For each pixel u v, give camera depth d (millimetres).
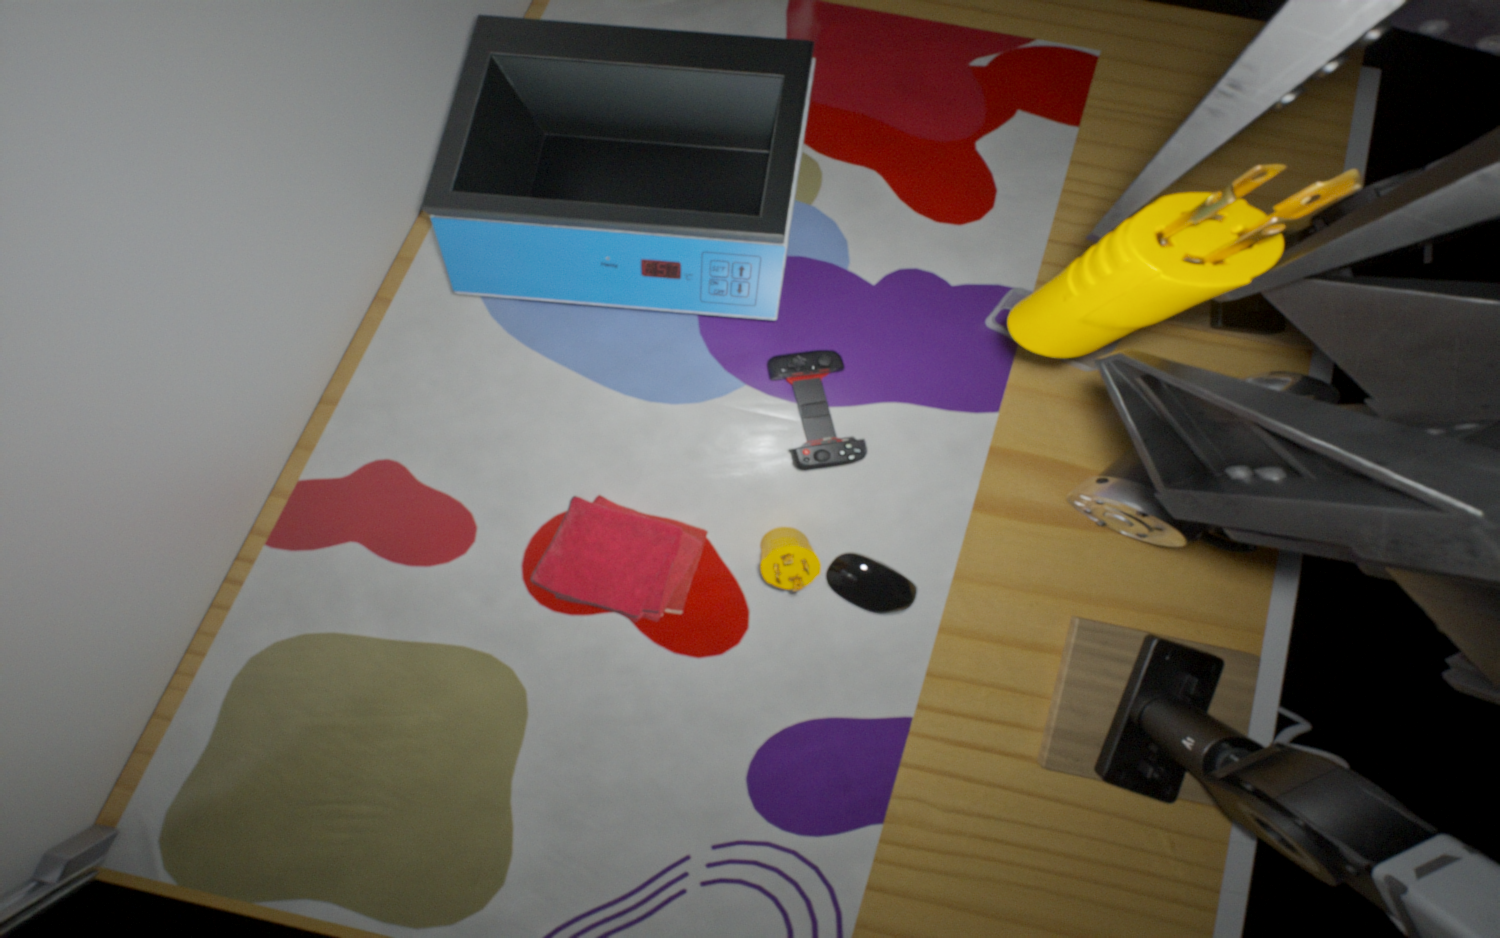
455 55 423
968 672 380
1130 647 375
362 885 351
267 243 334
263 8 288
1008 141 460
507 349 421
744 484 402
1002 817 362
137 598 333
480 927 347
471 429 409
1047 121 464
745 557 392
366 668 376
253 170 311
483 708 372
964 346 424
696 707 373
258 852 354
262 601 384
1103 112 467
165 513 331
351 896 350
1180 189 453
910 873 356
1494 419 126
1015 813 363
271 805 360
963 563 394
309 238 359
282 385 378
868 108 465
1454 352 125
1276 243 128
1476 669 133
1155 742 339
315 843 355
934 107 465
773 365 390
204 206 294
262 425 374
